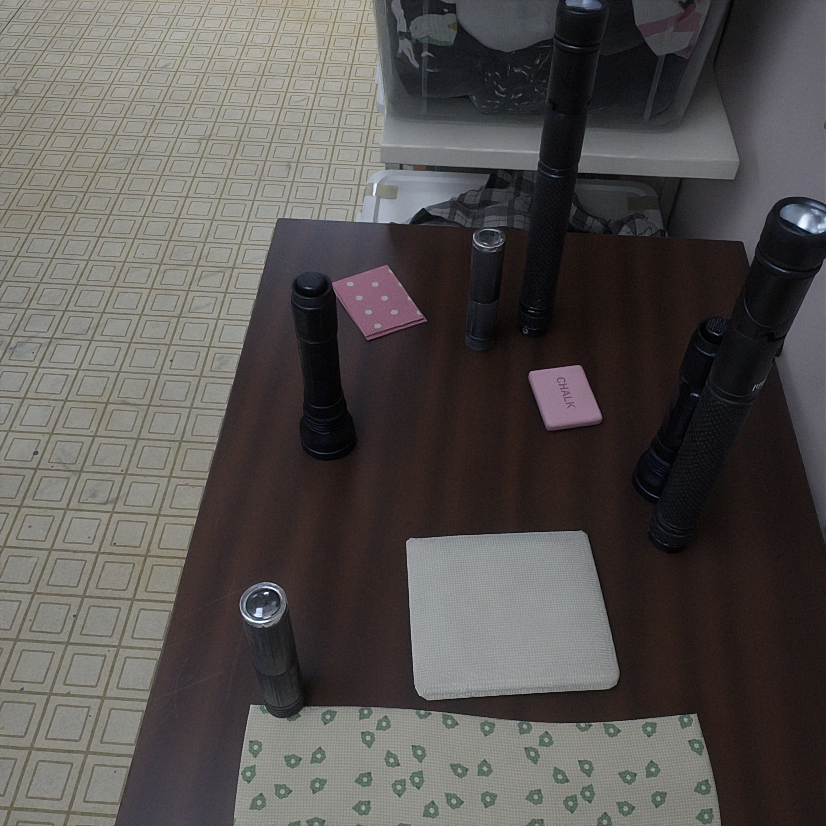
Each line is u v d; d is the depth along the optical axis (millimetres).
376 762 455
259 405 610
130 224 1939
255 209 1978
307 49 2442
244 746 458
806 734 467
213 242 1903
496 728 467
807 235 350
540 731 466
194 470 1511
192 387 1633
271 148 2132
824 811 442
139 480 1496
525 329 652
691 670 489
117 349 1694
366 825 435
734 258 717
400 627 504
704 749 460
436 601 499
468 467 578
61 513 1452
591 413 597
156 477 1501
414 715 470
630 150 730
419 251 718
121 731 1222
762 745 463
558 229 579
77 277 1825
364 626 504
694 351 469
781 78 701
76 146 2129
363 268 704
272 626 402
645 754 459
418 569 514
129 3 2605
